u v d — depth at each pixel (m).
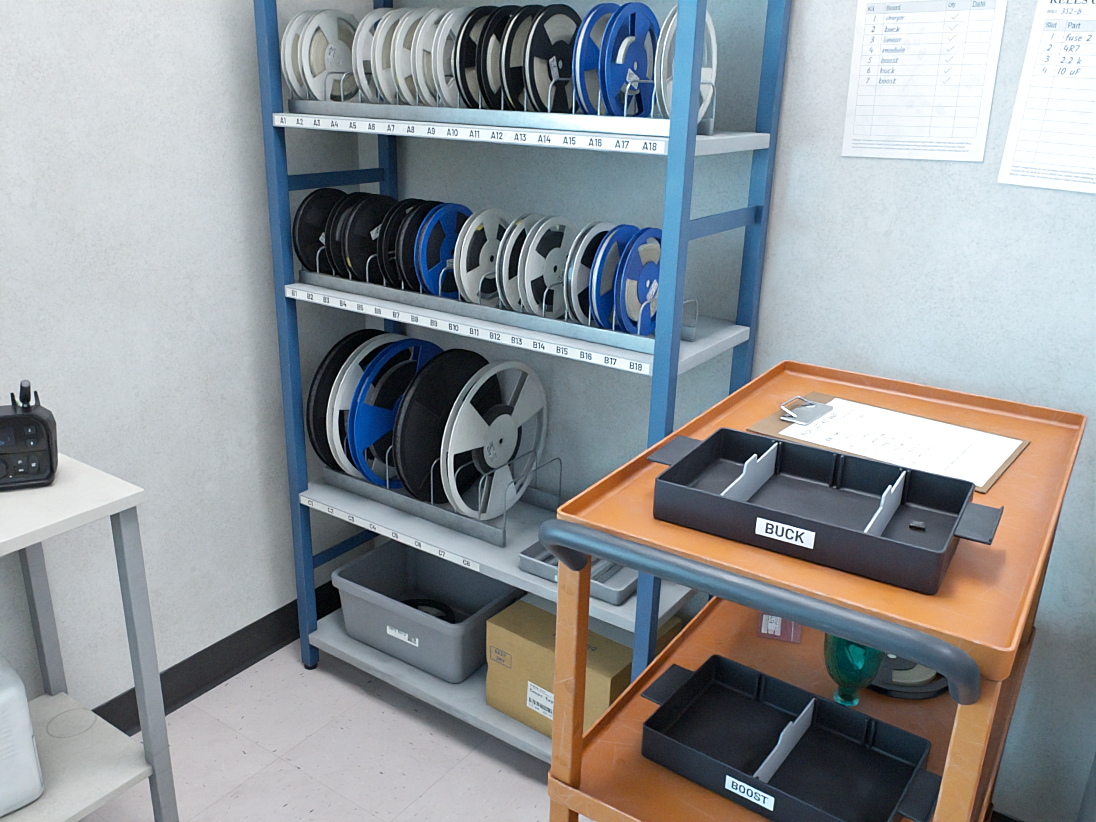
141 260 1.755
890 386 1.472
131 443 1.821
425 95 1.581
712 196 1.680
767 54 1.508
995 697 0.787
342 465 1.991
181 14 1.715
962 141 1.423
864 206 1.533
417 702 2.086
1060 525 1.492
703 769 1.121
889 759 1.180
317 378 1.954
